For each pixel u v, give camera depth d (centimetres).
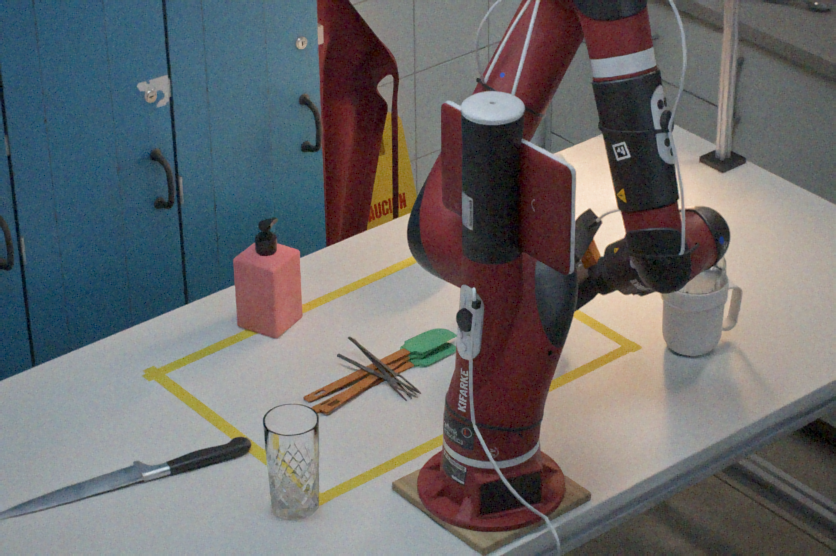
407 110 482.4
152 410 351.4
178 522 327.5
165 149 378.0
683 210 315.3
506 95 301.4
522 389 315.5
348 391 353.5
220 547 322.5
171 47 370.4
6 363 374.6
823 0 454.0
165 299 391.1
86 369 361.3
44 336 377.4
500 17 489.0
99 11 358.6
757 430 348.0
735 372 358.0
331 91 411.3
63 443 344.4
